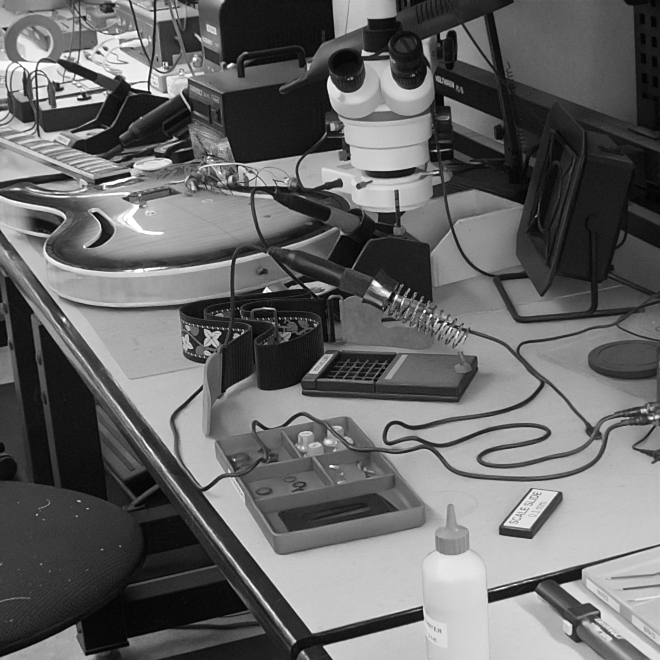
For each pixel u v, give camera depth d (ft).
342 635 4.402
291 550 4.796
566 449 5.324
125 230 7.187
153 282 6.787
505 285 6.818
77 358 6.474
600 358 5.909
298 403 5.843
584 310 6.497
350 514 4.945
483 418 5.603
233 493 5.207
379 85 6.603
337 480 5.217
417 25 6.937
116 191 7.764
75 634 9.695
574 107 7.672
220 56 9.473
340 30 11.721
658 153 6.995
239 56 8.778
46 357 8.670
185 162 9.116
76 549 7.165
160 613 9.330
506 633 4.302
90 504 7.595
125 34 11.669
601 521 4.843
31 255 7.725
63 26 12.765
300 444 5.437
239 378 6.039
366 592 4.563
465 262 6.904
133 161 9.231
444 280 6.874
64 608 6.881
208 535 4.991
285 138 8.673
